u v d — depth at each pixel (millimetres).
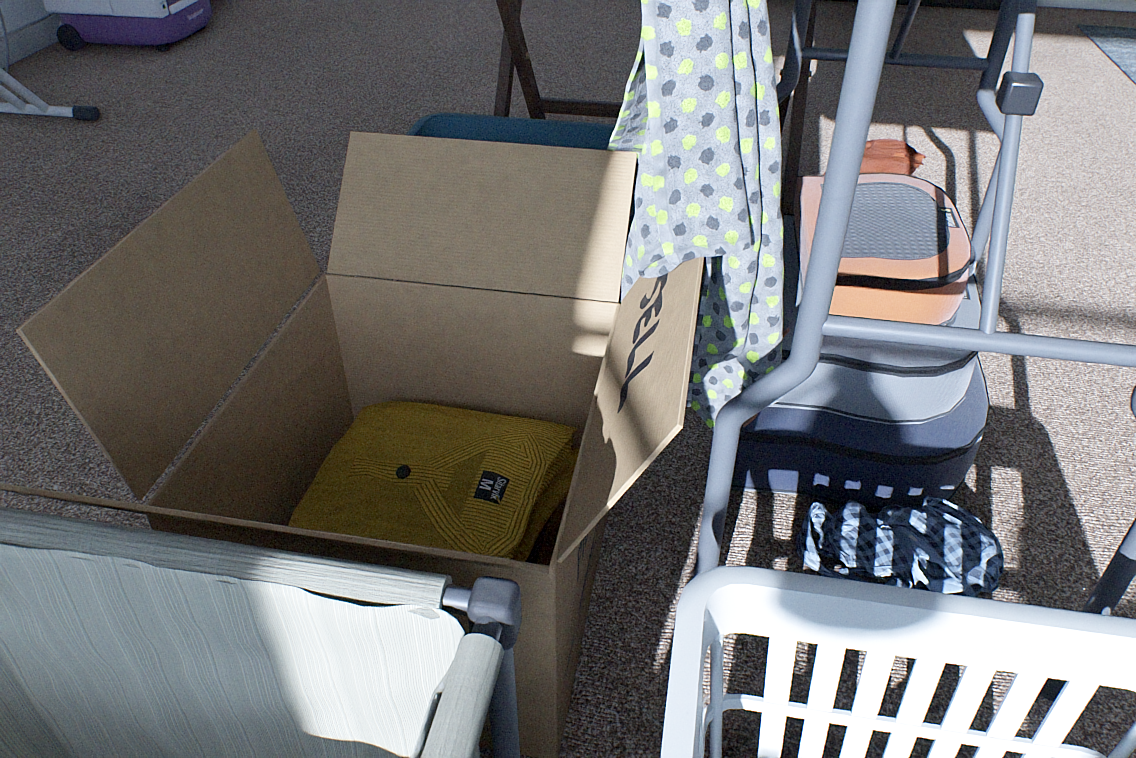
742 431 1008
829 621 644
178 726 544
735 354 826
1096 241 1570
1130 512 1048
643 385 657
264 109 2057
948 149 1884
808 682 868
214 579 445
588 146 1357
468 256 942
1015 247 1551
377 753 530
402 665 457
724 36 641
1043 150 1883
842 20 2628
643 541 1013
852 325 645
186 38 2485
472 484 862
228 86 2179
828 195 584
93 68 2288
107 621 485
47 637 508
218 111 2048
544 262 930
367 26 2570
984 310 634
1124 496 1069
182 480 727
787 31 2539
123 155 1854
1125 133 1960
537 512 892
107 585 466
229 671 497
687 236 698
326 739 530
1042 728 662
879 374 969
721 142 676
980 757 691
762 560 991
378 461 895
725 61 650
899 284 943
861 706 684
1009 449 1136
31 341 599
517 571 645
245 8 2721
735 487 1069
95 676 528
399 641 444
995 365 1278
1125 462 1117
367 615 430
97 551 452
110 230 1595
